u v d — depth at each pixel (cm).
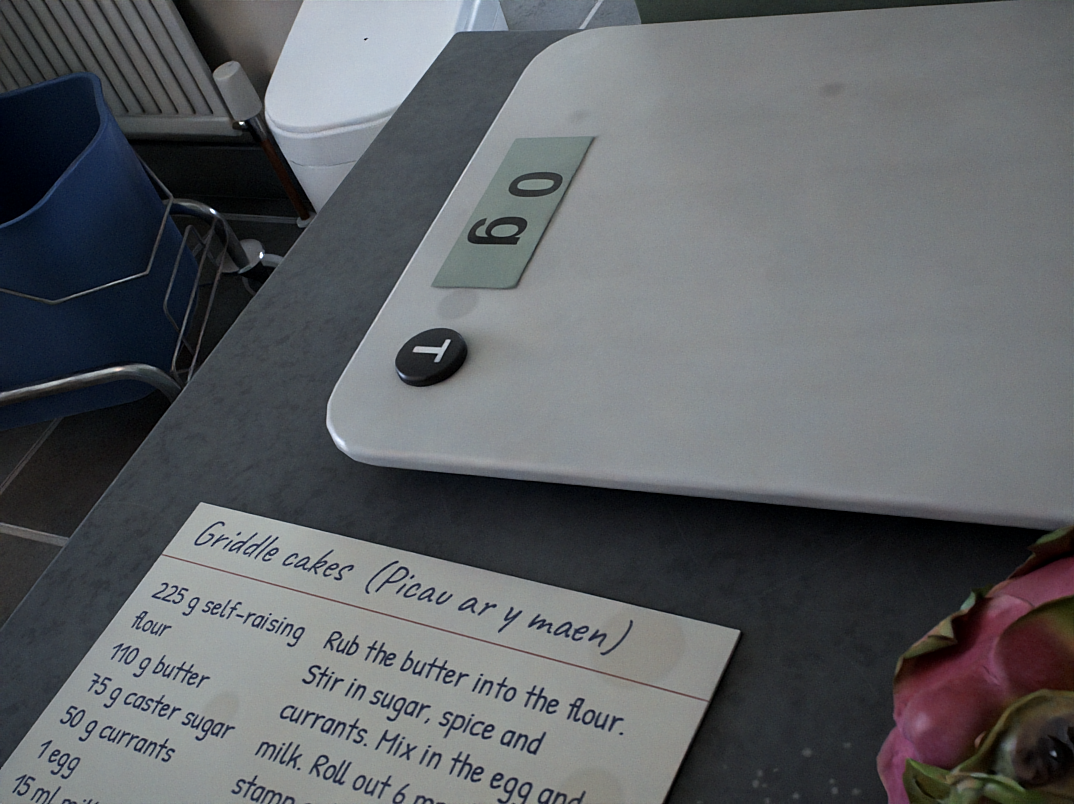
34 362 170.0
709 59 39.8
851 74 37.3
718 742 26.9
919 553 28.5
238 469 36.5
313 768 29.2
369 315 39.4
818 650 27.6
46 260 159.0
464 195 38.8
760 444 29.3
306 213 211.9
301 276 41.6
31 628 34.8
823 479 28.2
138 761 30.7
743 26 40.4
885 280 31.5
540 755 27.7
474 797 27.5
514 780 27.5
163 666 32.4
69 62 207.8
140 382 173.5
